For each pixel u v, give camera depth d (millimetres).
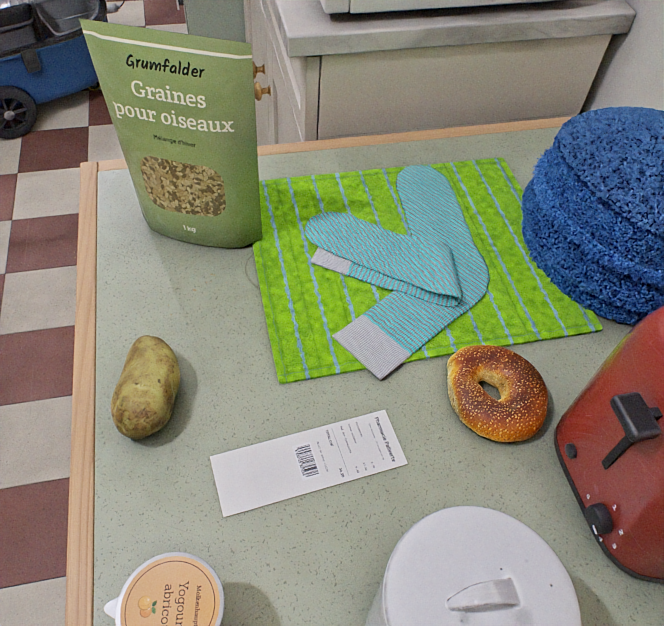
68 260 1700
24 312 1590
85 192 778
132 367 581
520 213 784
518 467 582
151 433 565
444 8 831
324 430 595
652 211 593
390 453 583
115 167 808
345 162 835
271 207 771
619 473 490
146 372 571
